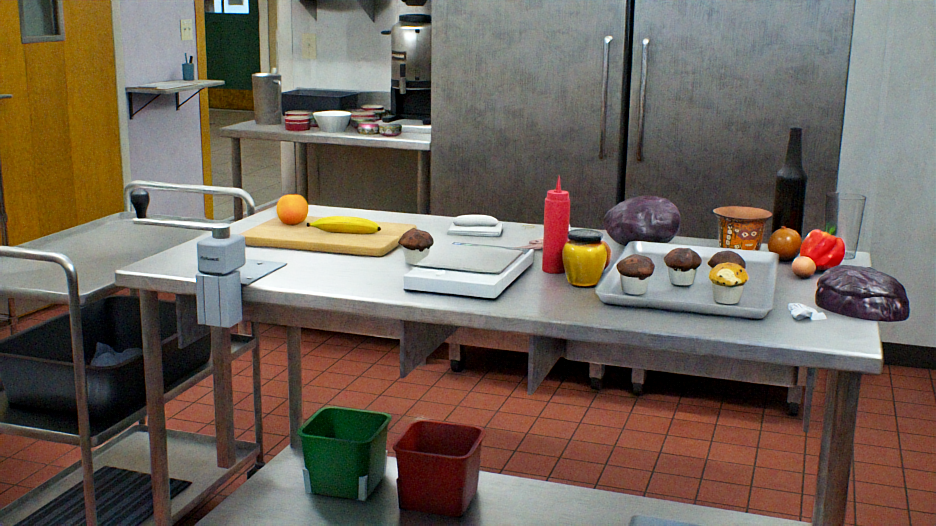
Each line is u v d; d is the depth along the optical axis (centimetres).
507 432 375.5
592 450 362.2
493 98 386.1
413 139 414.6
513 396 407.6
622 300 207.2
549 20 373.2
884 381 428.3
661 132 370.3
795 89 353.5
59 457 351.3
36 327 279.2
